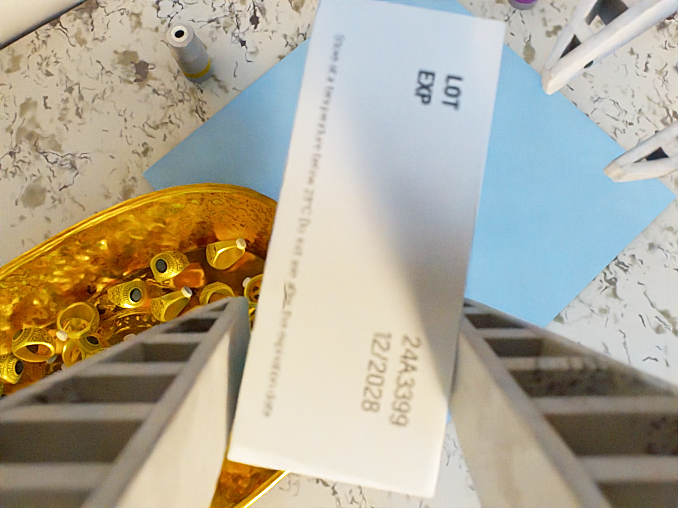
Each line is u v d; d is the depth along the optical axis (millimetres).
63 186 402
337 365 85
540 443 53
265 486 286
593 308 371
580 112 399
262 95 409
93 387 72
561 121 398
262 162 397
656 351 363
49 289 343
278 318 87
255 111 407
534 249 377
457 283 87
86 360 76
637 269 376
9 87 422
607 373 71
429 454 84
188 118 411
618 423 60
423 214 88
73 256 335
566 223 380
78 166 405
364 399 85
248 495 290
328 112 91
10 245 393
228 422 88
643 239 381
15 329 348
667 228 382
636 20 125
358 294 87
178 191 323
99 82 420
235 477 312
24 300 339
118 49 426
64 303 355
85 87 420
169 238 352
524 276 373
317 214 89
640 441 60
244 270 359
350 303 87
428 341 86
